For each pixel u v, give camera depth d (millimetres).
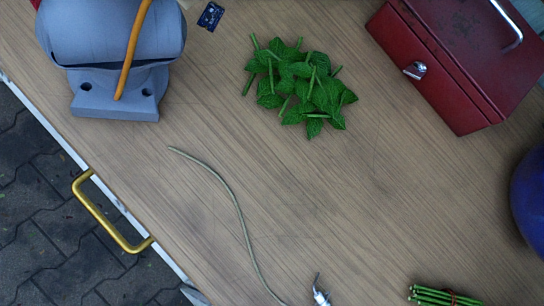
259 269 459
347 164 529
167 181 450
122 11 318
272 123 509
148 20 341
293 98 527
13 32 436
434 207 557
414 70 556
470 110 552
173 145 462
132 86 428
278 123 511
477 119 553
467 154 599
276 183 491
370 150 546
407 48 560
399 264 518
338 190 516
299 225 487
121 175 436
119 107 424
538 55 572
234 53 515
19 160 1212
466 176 588
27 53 435
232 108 496
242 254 457
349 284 490
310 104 514
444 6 534
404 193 547
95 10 315
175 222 442
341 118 531
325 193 509
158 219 437
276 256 469
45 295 1152
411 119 581
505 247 580
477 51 534
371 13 605
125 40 342
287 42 545
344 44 575
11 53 430
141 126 455
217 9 521
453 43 523
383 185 539
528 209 540
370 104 564
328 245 493
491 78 530
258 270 455
